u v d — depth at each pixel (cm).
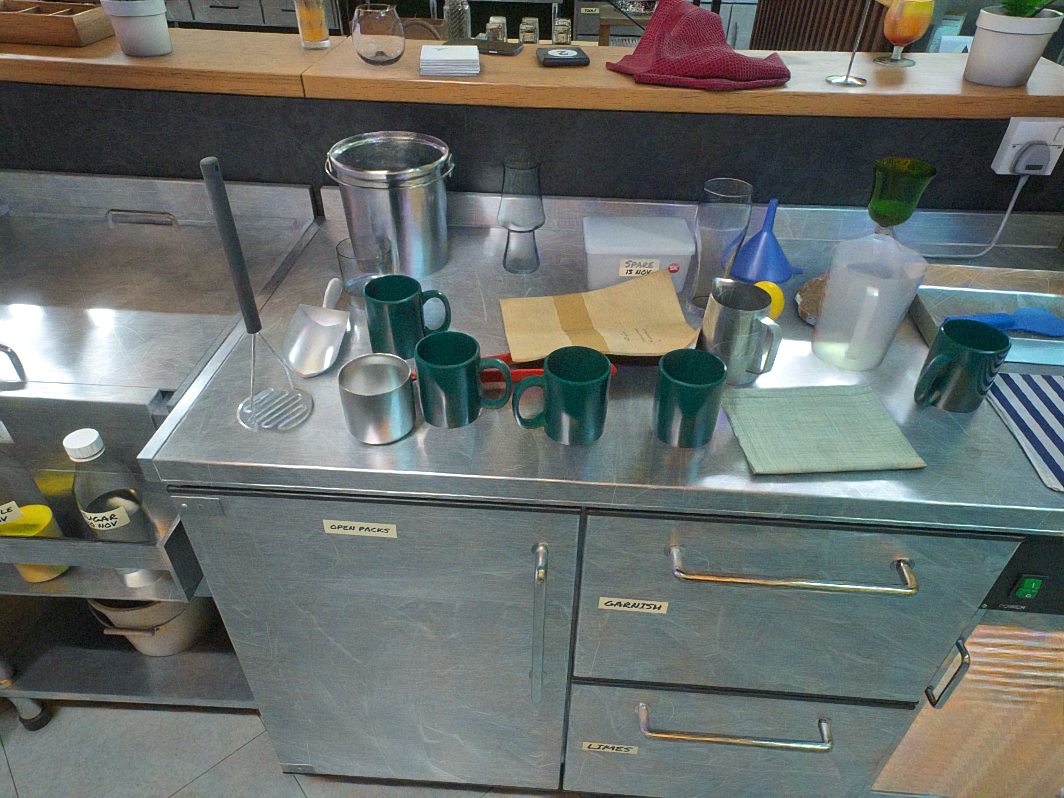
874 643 95.8
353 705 114.0
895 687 101.6
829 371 99.3
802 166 127.5
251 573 94.7
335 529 88.3
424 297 98.1
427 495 83.6
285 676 109.8
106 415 92.4
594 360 86.0
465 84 122.8
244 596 97.9
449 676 107.3
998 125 121.7
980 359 87.2
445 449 84.9
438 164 108.9
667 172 129.5
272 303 111.2
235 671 142.7
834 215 130.1
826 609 92.1
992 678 103.5
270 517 87.7
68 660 144.4
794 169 127.9
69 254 124.6
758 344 93.7
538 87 122.4
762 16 241.2
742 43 385.7
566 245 129.6
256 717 151.4
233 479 84.0
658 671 103.1
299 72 124.4
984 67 123.1
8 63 125.9
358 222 112.5
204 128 129.9
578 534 86.6
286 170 133.6
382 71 126.5
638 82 122.6
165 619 137.2
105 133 131.7
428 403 86.2
